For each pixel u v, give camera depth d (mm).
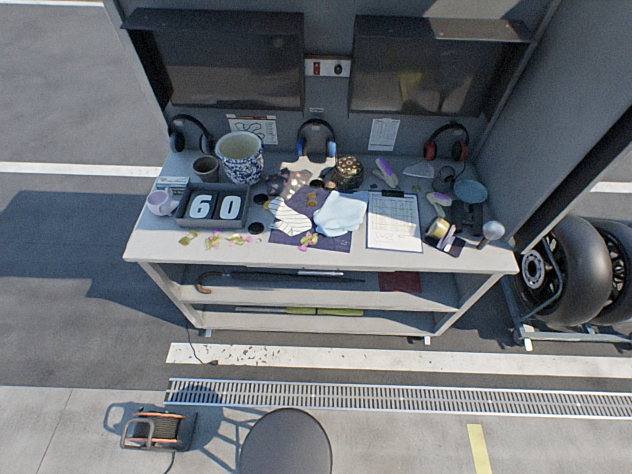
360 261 1218
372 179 1468
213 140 1516
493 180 1360
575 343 2067
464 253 1248
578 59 923
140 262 1294
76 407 1806
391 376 1932
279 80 1188
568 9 968
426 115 1293
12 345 1992
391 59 1114
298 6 1056
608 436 1776
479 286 1409
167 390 1861
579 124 912
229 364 1952
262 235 1278
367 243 1261
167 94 1249
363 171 1410
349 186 1406
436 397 1867
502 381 1928
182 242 1249
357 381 1912
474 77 1158
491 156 1383
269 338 2047
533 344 2058
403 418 1806
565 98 968
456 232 1297
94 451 1691
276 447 1110
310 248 1247
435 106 1257
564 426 1799
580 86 913
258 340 2039
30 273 2276
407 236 1282
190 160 1516
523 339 1965
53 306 2141
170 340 2028
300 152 1442
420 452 1717
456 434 1767
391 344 2041
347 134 1467
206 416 1793
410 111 1279
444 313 1828
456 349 2031
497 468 1683
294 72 1161
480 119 1384
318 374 1930
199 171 1401
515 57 1064
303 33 1062
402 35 962
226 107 1286
